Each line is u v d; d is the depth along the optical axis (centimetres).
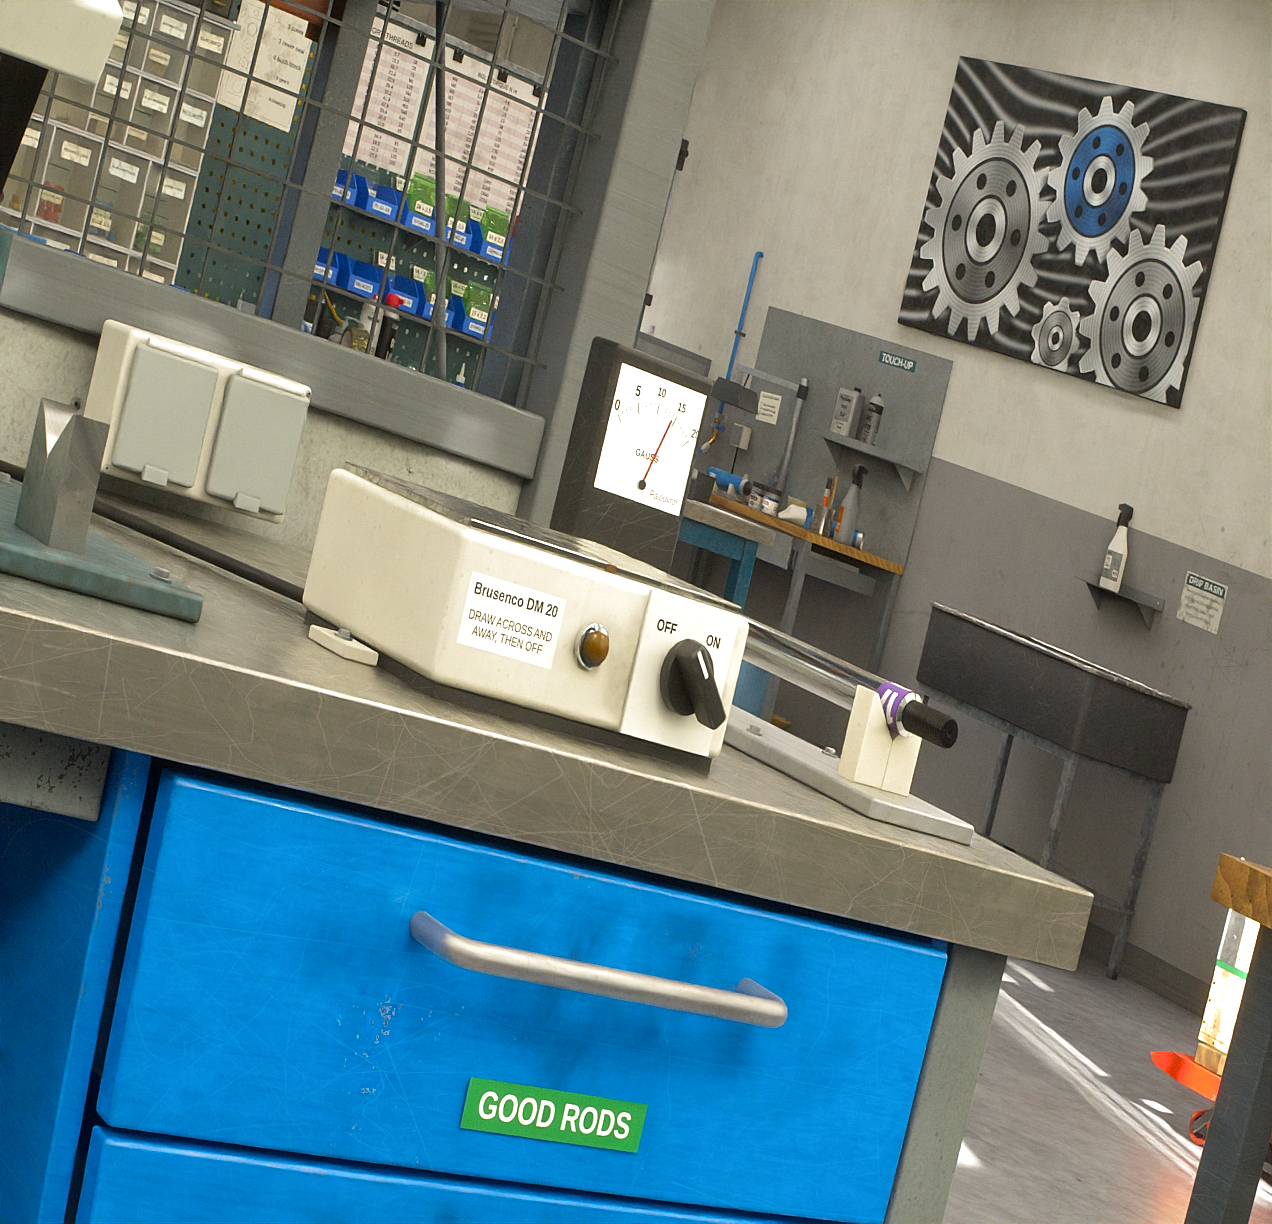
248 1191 122.3
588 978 127.4
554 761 127.7
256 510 173.4
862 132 1116.7
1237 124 950.9
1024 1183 567.7
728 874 136.8
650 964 135.4
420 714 122.0
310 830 120.0
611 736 137.1
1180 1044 847.0
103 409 166.8
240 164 175.5
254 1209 122.8
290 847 119.5
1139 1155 644.6
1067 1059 739.6
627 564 139.9
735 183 1179.8
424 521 130.6
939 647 945.4
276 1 223.4
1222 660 937.0
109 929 116.4
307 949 121.4
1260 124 946.1
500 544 129.3
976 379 1047.9
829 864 141.3
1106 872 969.3
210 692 114.2
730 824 136.1
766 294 1154.3
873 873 143.6
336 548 137.0
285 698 116.9
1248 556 932.3
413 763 122.3
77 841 117.8
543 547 131.7
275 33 688.4
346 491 136.8
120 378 165.5
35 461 121.8
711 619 138.7
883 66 1110.8
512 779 126.3
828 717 1094.3
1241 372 942.8
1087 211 1005.8
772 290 1151.5
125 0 629.2
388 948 124.4
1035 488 1016.9
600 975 127.9
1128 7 1003.3
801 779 154.1
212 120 697.1
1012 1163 582.6
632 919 133.9
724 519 743.4
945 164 1070.2
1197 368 959.2
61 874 118.8
